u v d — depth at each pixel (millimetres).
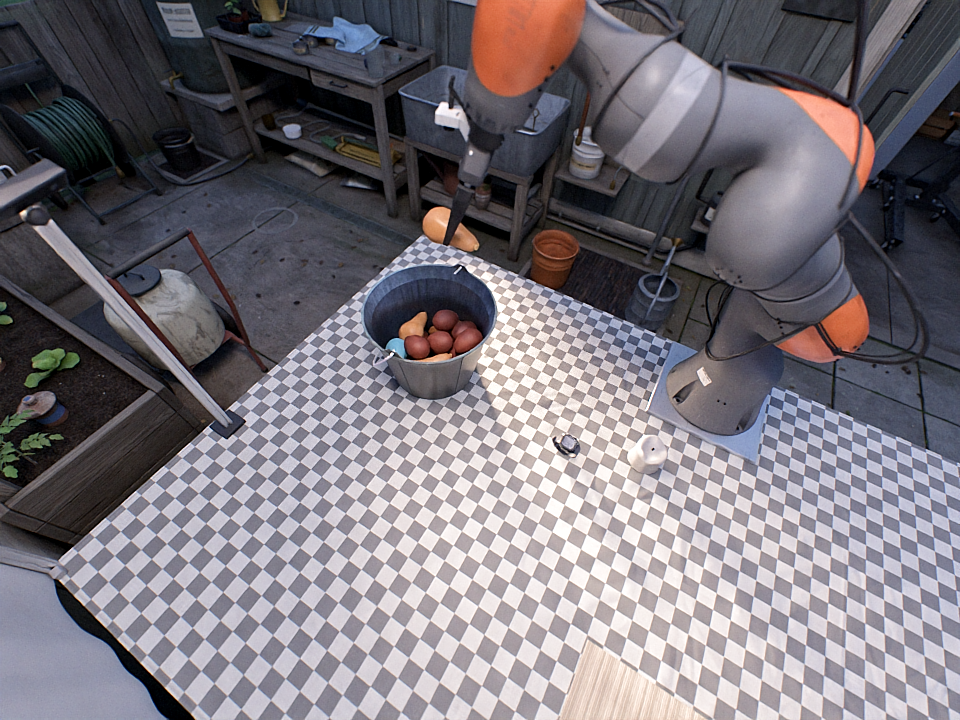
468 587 855
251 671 759
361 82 2211
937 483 1038
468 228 2818
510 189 2770
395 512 939
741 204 520
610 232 2708
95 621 1191
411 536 910
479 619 822
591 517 951
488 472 1004
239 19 2481
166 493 942
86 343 1602
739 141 492
